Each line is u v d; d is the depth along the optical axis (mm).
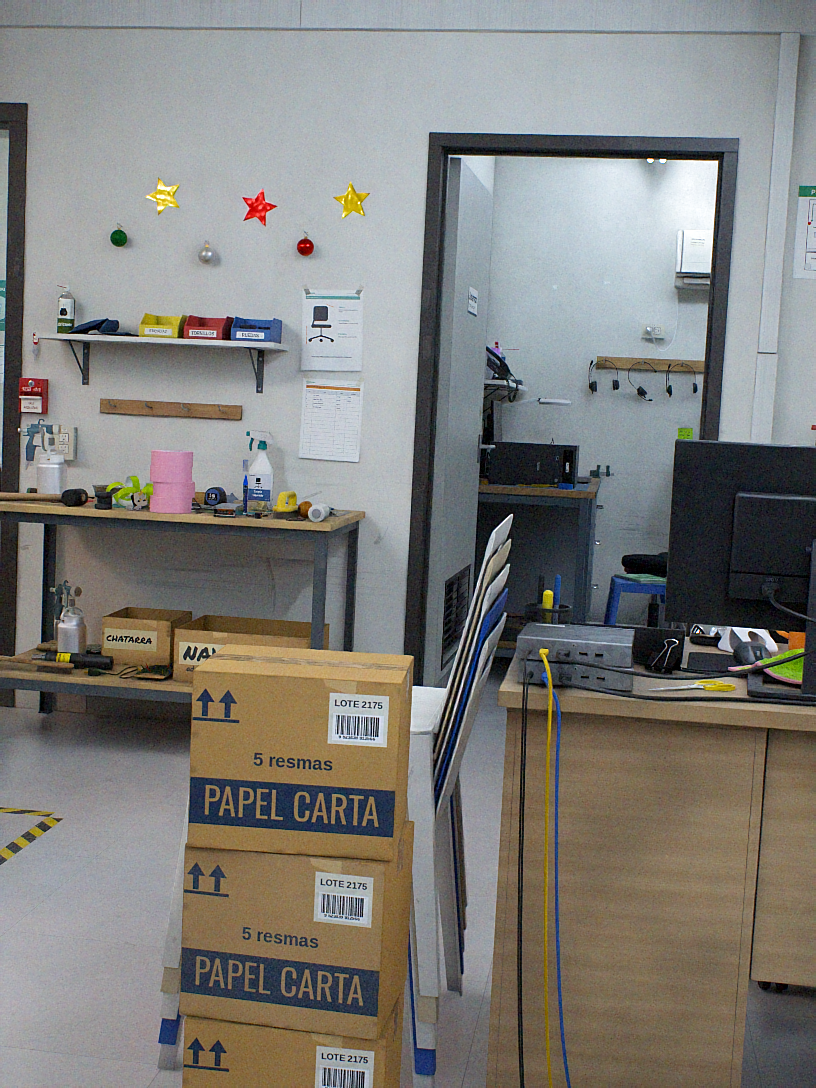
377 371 4969
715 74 4711
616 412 7514
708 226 7360
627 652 2241
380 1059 2074
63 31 5035
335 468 5022
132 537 5158
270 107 4946
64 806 4052
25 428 4747
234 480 5081
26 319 5148
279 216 4974
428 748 2421
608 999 2280
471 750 4954
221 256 5018
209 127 4985
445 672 5440
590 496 6064
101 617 5203
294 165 4951
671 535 2330
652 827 2245
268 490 4951
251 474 4957
